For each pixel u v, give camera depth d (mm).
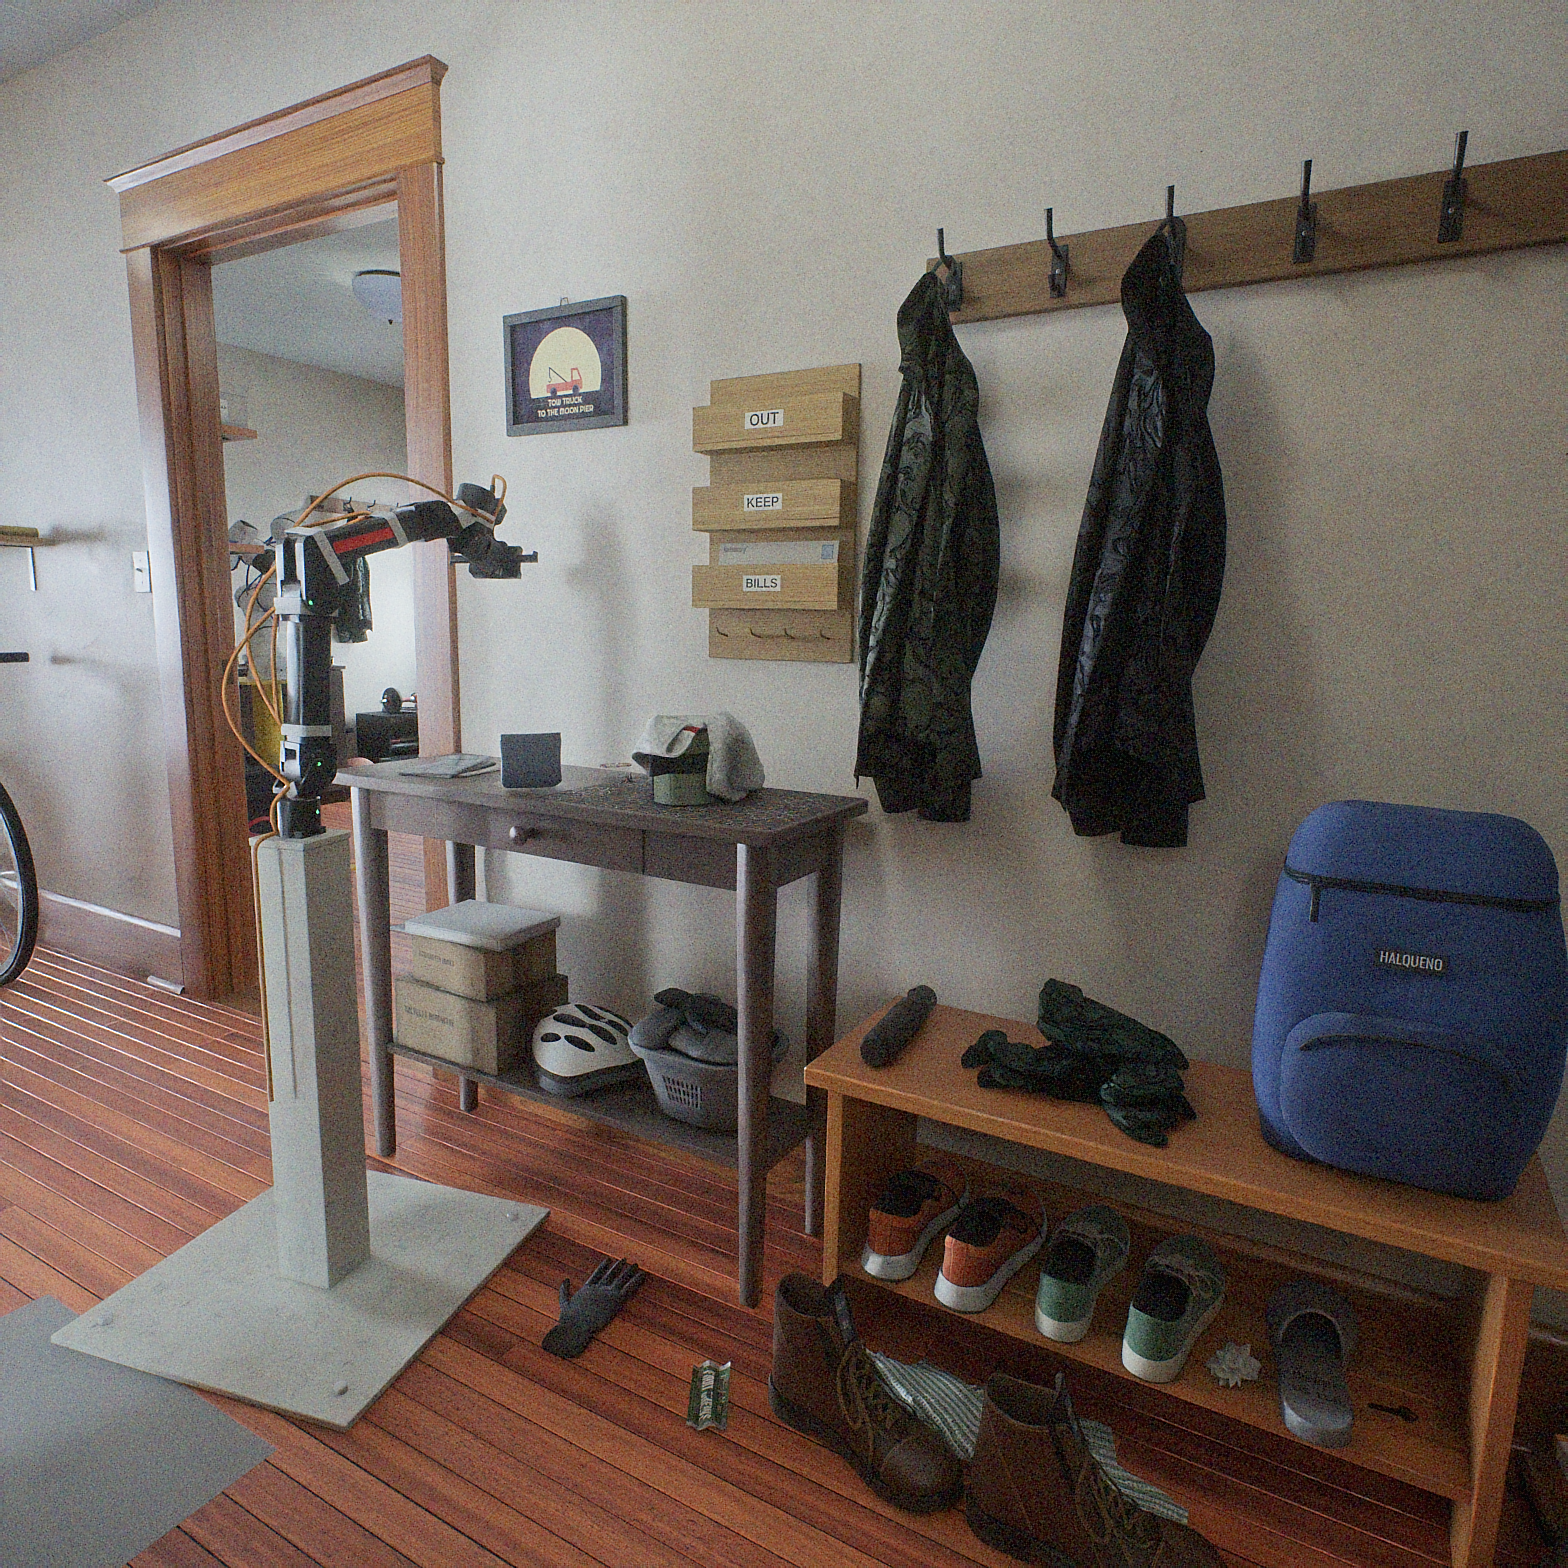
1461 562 1287
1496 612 1276
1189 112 1374
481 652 2172
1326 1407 1211
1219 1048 1514
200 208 2417
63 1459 1312
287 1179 1622
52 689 3105
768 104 1678
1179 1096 1352
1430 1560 1206
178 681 2726
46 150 2744
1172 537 1308
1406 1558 1208
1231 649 1434
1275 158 1331
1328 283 1320
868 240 1623
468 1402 1421
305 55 2203
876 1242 1471
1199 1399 1268
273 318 5004
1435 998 1119
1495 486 1260
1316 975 1174
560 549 2025
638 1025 1712
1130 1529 1164
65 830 3179
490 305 2034
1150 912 1539
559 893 2150
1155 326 1328
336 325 5105
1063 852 1594
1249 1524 1250
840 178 1633
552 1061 1835
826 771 1788
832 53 1612
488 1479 1295
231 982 2906
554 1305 1624
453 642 2193
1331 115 1294
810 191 1661
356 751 6459
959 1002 1717
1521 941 1082
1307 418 1351
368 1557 1185
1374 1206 1132
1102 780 1435
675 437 1854
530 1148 2102
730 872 1531
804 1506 1264
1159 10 1376
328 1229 1619
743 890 1516
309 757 1540
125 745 2937
